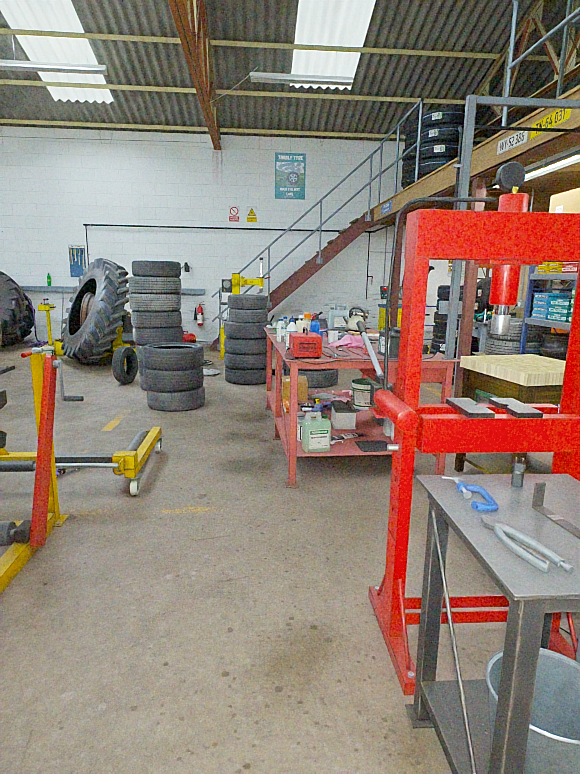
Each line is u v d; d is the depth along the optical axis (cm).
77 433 457.0
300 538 279.3
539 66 799.9
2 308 898.1
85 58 778.5
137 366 689.4
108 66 794.5
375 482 358.2
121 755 151.9
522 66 797.9
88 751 153.0
